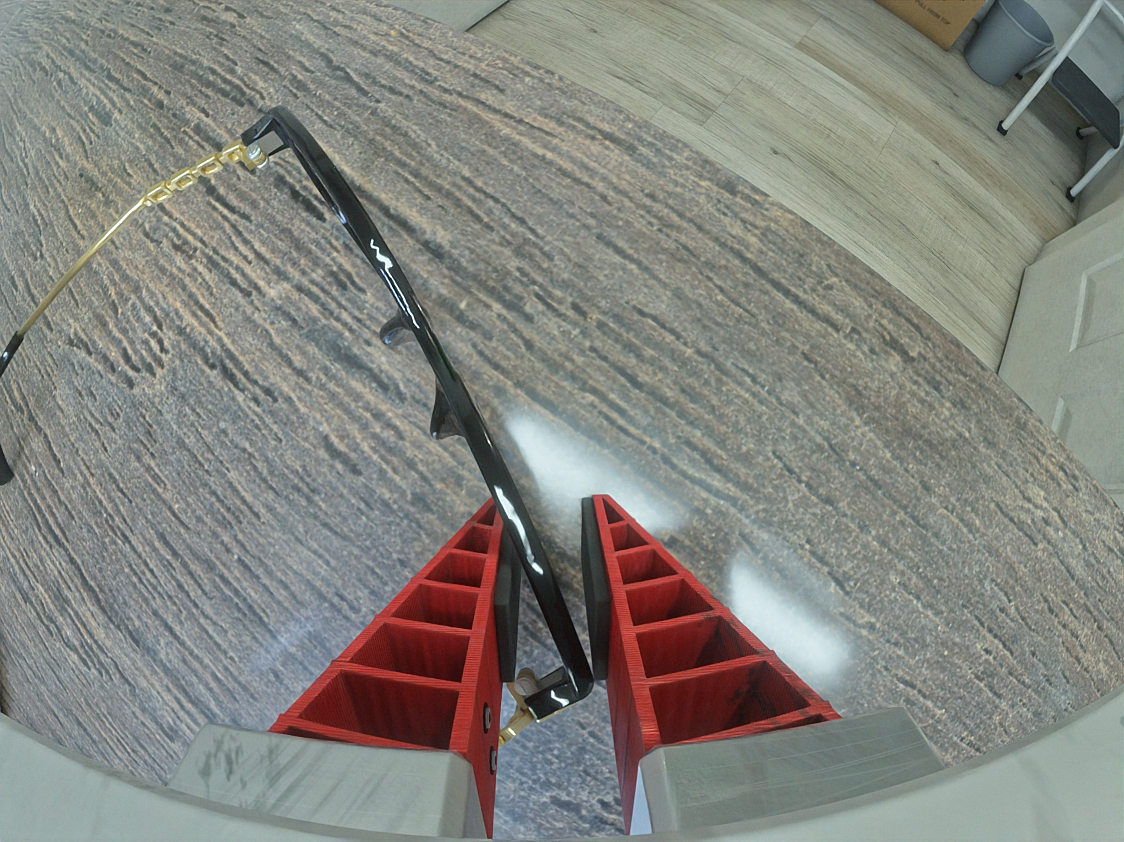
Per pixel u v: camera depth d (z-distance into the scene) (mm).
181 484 114
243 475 115
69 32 142
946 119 1105
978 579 111
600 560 79
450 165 125
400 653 61
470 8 1064
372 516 113
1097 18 781
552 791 105
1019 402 117
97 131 130
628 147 125
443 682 51
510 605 72
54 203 127
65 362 119
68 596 110
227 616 110
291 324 119
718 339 119
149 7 139
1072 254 849
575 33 1125
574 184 124
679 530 113
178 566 111
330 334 119
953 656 108
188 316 120
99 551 112
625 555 78
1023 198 1077
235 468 115
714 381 117
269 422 116
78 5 145
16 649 106
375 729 54
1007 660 108
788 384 117
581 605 111
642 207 123
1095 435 632
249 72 131
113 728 104
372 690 52
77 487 114
